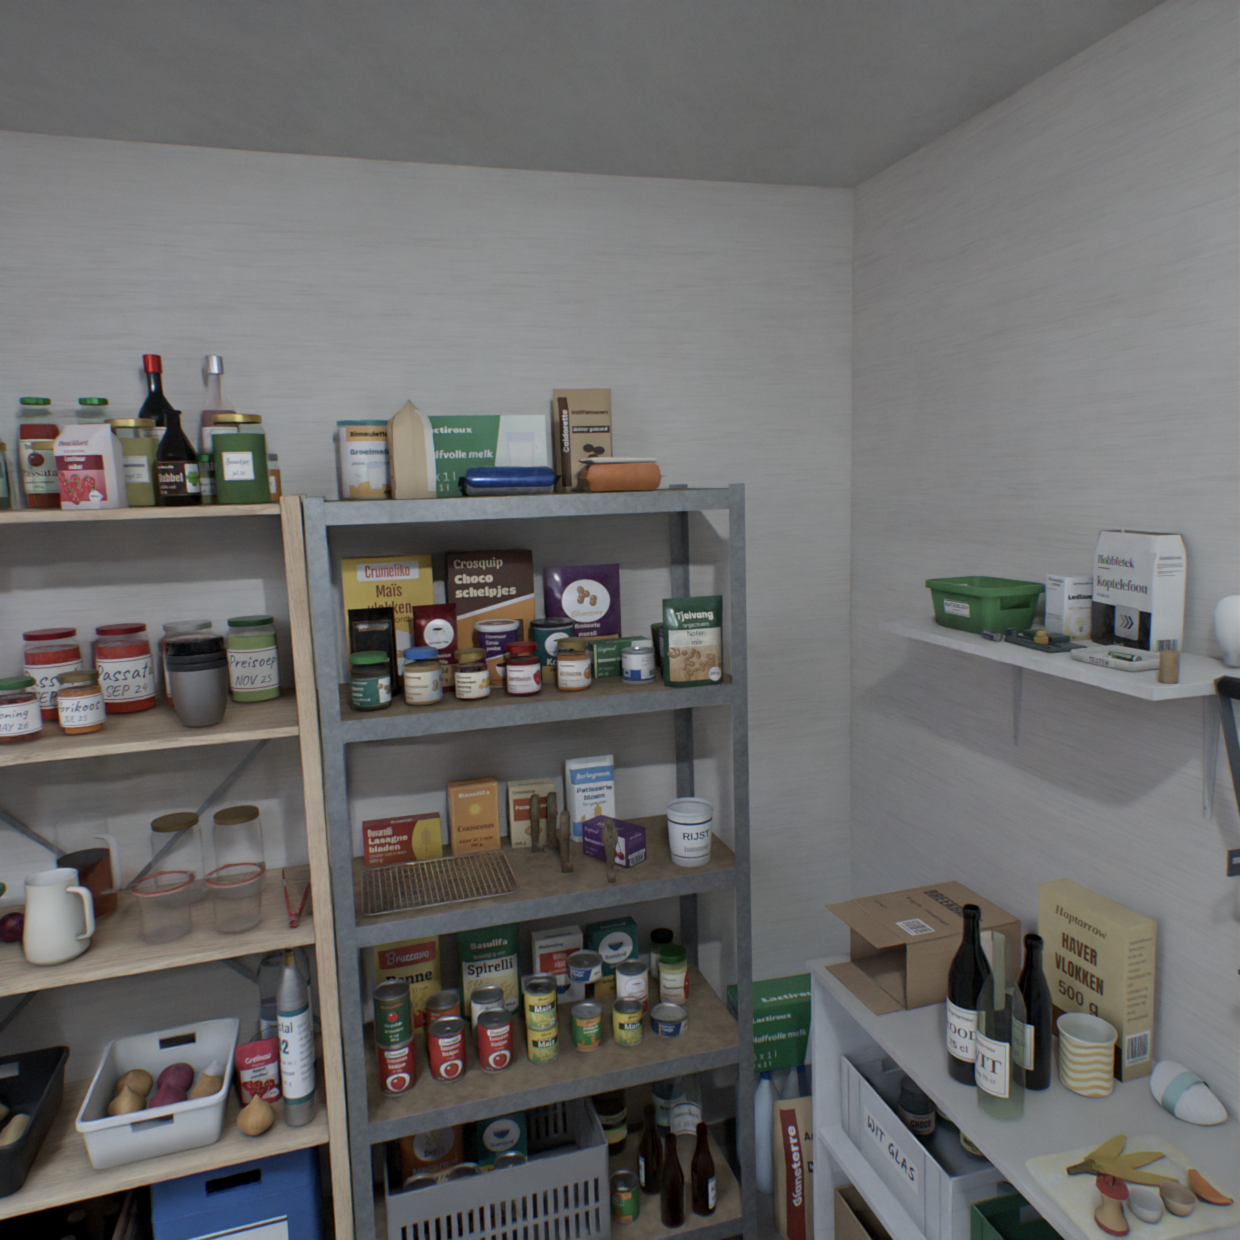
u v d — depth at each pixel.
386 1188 2.048
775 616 2.517
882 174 2.297
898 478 2.314
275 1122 1.988
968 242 2.009
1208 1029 1.580
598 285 2.273
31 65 1.630
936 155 2.094
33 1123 1.859
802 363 2.445
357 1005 1.925
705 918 2.574
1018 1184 1.422
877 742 2.495
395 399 2.178
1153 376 1.585
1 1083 2.070
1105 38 1.642
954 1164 1.968
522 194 2.198
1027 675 1.923
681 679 2.044
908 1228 1.816
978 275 1.985
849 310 2.462
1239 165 1.422
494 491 2.020
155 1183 1.967
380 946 2.255
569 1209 2.143
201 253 2.032
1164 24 1.531
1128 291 1.623
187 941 1.880
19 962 1.829
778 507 2.478
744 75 1.725
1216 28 1.447
